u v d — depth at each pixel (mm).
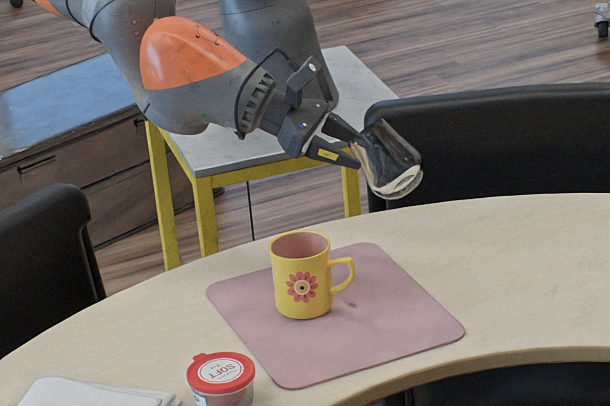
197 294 2303
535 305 2198
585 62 4944
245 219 4145
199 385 1992
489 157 2633
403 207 2663
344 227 2457
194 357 2055
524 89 2617
